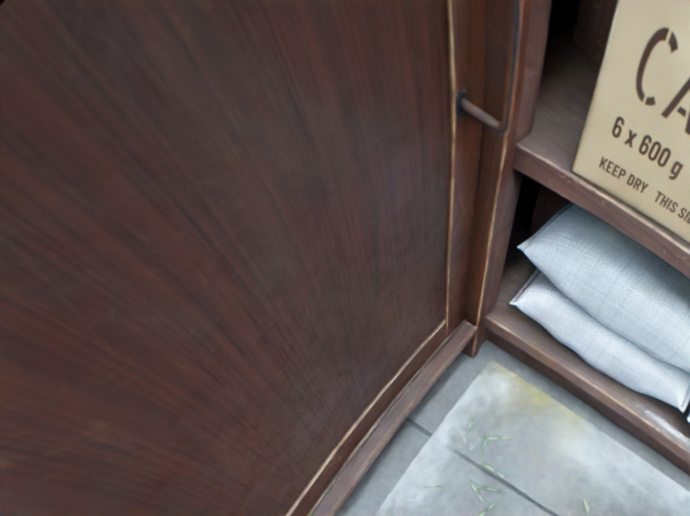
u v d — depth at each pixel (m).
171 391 0.214
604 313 0.549
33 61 0.127
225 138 0.171
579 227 0.497
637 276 0.496
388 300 0.398
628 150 0.323
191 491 0.273
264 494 0.380
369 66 0.211
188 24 0.148
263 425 0.319
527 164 0.376
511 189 0.422
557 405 0.764
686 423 0.710
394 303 0.414
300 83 0.186
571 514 0.716
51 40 0.128
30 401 0.165
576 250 0.495
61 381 0.169
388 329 0.439
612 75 0.281
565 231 0.498
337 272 0.294
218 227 0.187
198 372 0.224
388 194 0.287
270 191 0.200
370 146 0.241
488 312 0.663
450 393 0.716
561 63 0.421
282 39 0.173
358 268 0.316
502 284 0.688
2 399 0.159
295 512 0.464
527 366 0.770
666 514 0.765
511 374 0.756
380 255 0.333
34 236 0.143
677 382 0.620
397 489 0.650
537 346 0.671
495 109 0.311
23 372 0.159
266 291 0.238
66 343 0.163
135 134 0.149
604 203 0.377
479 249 0.483
